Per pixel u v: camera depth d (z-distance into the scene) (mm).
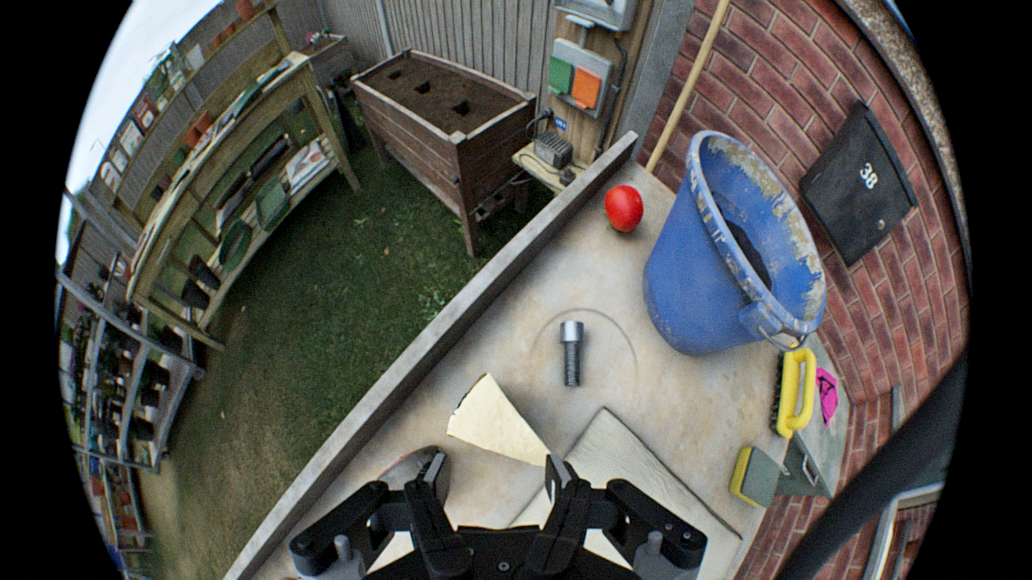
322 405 979
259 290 1170
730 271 172
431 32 1177
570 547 56
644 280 346
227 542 553
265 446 864
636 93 731
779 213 220
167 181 440
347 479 247
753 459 231
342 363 1072
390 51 1537
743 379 305
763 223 249
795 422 218
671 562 52
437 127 830
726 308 195
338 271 1236
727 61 421
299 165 1136
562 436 282
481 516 246
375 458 262
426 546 54
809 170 374
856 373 394
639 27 404
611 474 245
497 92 931
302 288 1190
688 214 213
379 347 1102
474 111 870
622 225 347
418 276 1236
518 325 329
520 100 861
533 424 287
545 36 821
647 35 565
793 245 205
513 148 964
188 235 1376
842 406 403
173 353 612
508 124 846
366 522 72
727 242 159
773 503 647
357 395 1026
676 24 458
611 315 337
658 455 272
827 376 451
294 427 927
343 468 248
